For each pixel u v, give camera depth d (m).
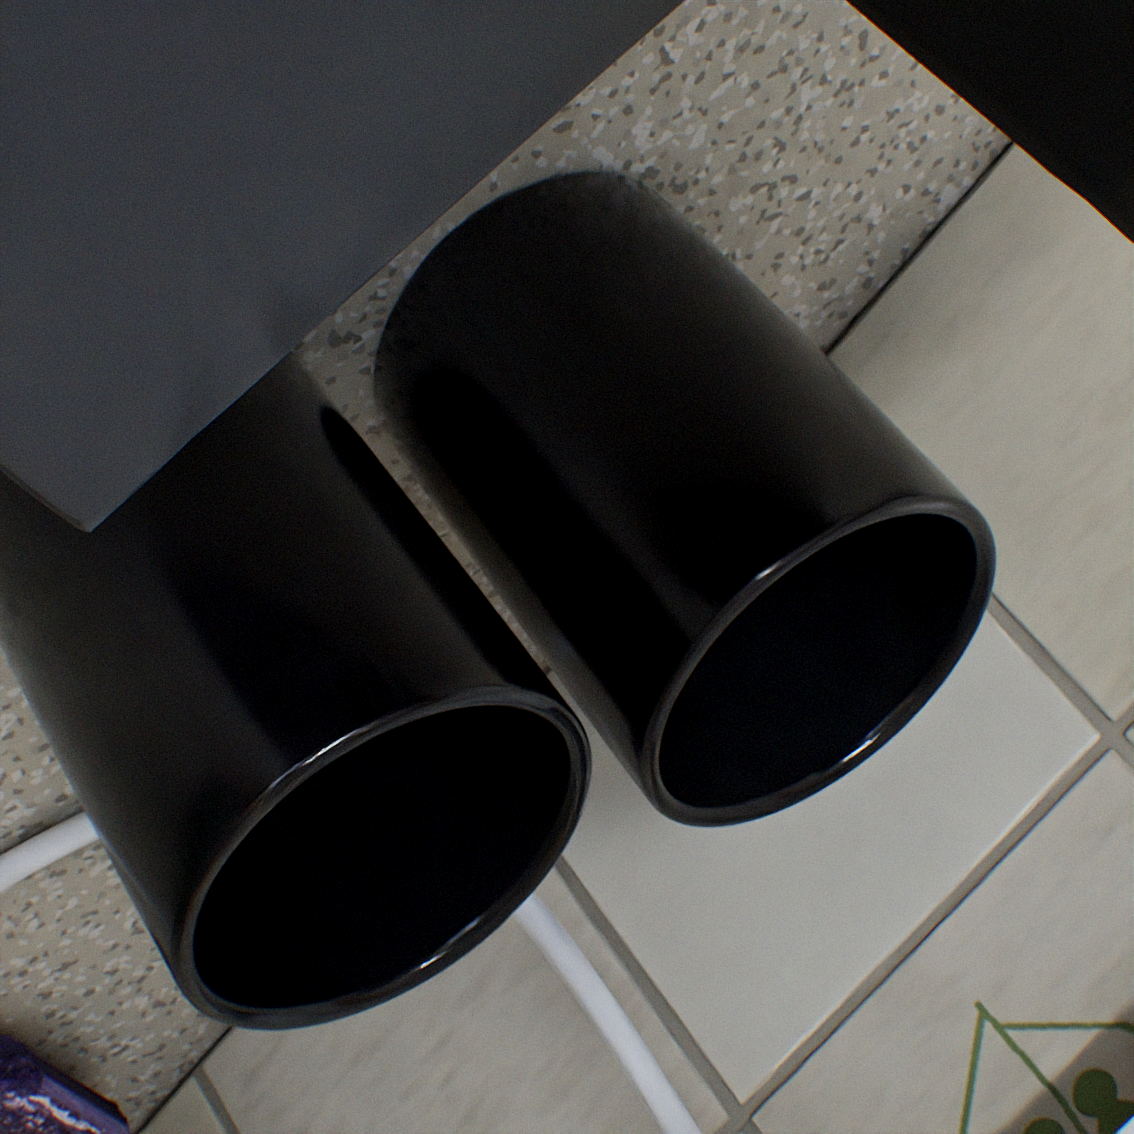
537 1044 0.494
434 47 0.219
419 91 0.222
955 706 0.456
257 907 0.376
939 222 0.488
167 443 0.234
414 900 0.381
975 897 0.443
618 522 0.367
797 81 0.432
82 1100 0.499
